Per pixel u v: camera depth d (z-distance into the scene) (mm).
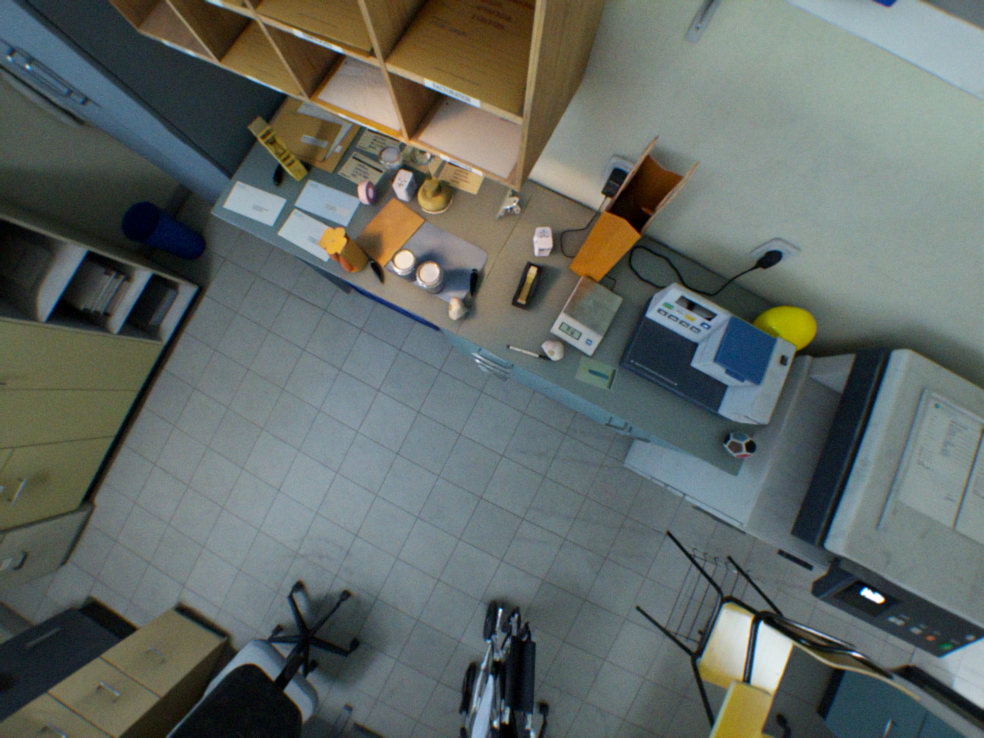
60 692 1035
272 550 1597
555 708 1525
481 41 378
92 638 1388
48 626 1340
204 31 494
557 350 769
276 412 1670
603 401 808
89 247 1147
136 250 1672
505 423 1671
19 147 1129
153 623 1397
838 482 628
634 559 1604
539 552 1607
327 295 1734
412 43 377
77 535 1579
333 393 1682
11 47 657
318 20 377
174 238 1564
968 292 532
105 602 1559
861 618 647
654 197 654
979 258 474
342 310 1726
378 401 1679
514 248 846
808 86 398
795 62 383
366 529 1613
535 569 1598
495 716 932
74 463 1427
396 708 1522
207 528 1605
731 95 454
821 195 520
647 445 1461
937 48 204
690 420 804
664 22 412
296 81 494
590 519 1624
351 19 377
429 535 1613
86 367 1314
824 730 1512
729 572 1597
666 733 1513
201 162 862
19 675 1154
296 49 464
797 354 1009
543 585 1590
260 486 1630
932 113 358
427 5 385
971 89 212
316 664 1521
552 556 1605
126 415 1628
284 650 1546
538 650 1556
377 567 1594
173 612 1489
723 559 1604
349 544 1605
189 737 779
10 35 588
